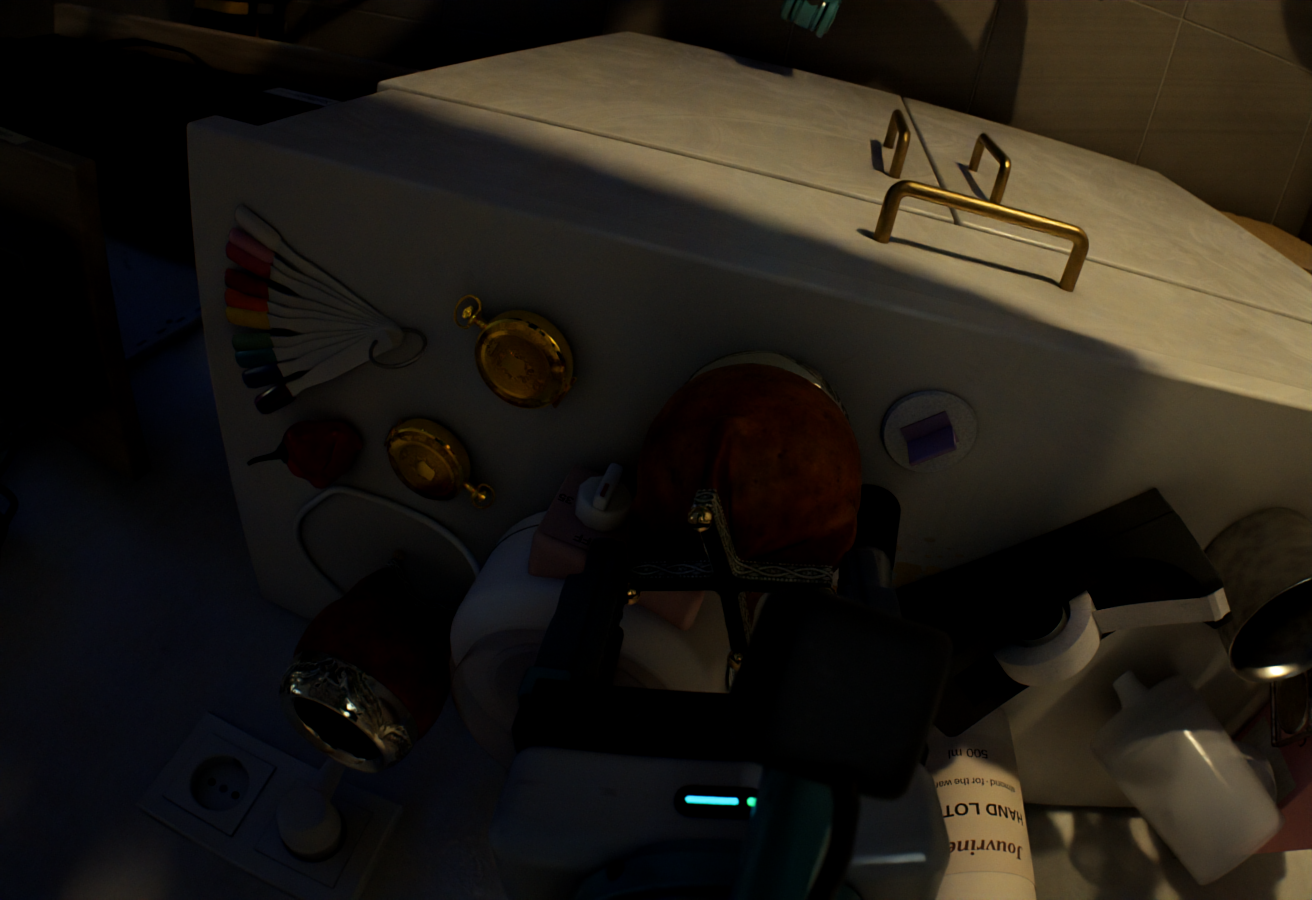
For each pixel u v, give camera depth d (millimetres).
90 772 261
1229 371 322
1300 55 1026
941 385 313
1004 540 341
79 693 299
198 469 517
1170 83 1066
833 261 345
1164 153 1105
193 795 280
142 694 323
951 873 279
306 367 324
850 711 79
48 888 192
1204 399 306
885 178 525
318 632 305
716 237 337
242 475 378
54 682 295
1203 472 320
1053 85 1086
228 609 413
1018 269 403
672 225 338
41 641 312
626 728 142
